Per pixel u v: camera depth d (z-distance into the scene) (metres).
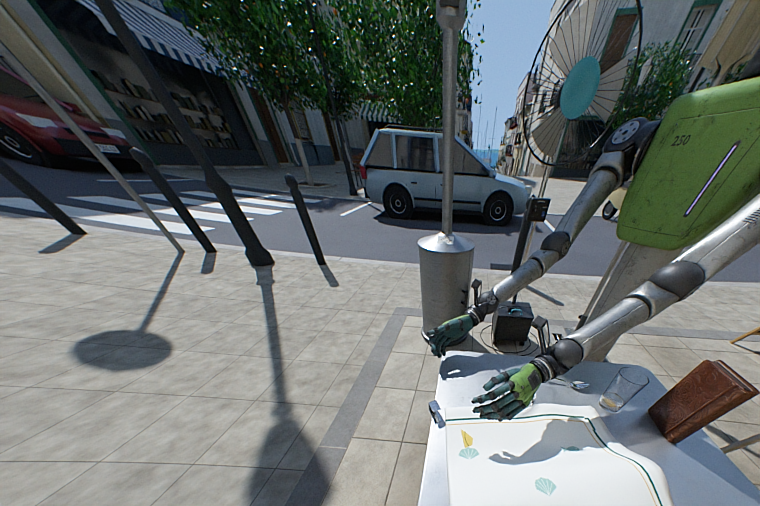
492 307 0.715
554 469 0.438
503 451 0.513
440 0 0.985
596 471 0.432
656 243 0.723
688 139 0.621
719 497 0.483
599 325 0.528
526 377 0.474
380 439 1.325
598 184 0.748
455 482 0.430
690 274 0.527
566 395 0.656
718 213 0.626
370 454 1.257
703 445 0.565
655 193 0.692
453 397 0.630
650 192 0.701
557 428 0.558
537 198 1.449
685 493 0.482
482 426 0.559
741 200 0.607
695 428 0.519
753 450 1.414
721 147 0.588
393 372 1.727
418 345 1.983
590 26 1.012
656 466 0.452
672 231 0.688
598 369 0.746
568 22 1.018
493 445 0.525
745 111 0.556
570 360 0.505
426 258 1.533
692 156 0.622
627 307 0.541
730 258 0.526
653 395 0.674
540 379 0.501
